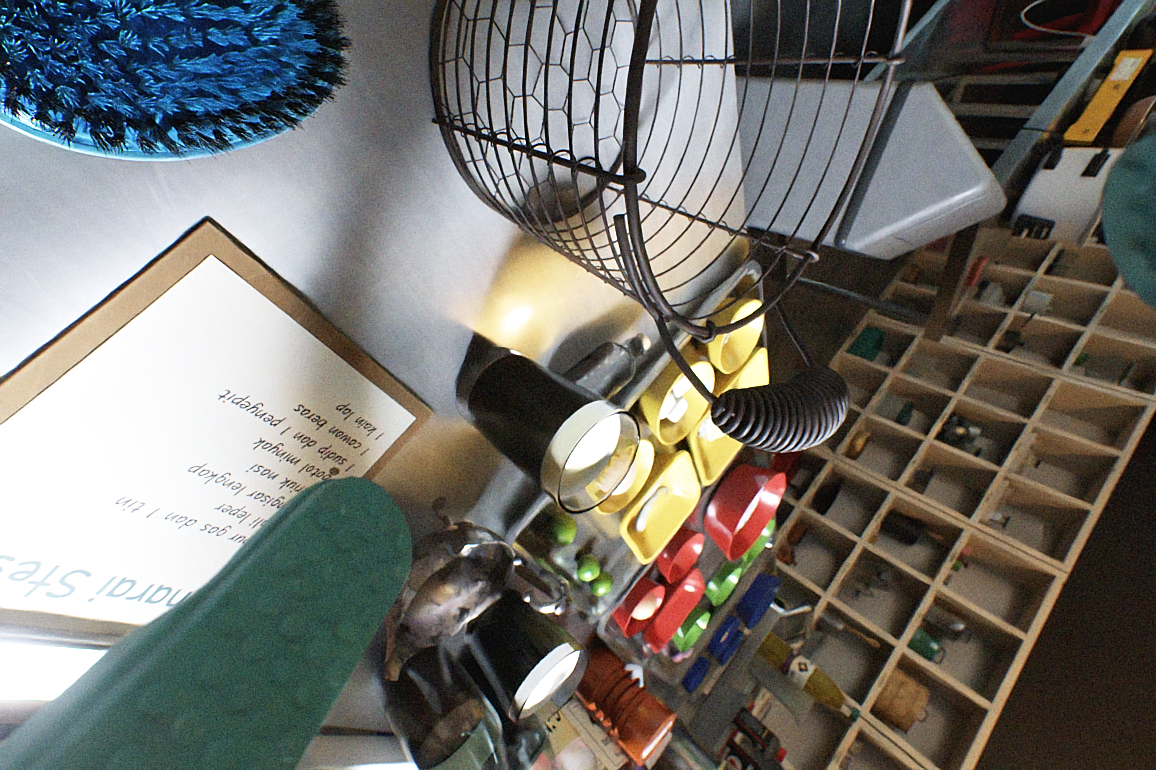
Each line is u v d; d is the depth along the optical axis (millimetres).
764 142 1354
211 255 219
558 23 290
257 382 254
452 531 347
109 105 159
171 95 169
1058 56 2424
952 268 1574
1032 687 2677
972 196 1077
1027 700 2655
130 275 207
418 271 294
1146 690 2559
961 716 2683
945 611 2759
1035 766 2518
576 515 534
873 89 1170
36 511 216
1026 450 3050
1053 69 3849
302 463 289
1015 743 2580
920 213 1133
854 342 3886
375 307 285
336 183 245
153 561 256
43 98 162
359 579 71
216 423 249
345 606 68
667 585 783
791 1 1706
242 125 184
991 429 3349
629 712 672
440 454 366
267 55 194
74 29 149
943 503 3289
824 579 3248
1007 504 3172
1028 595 2888
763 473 783
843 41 2041
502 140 210
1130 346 3241
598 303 418
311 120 227
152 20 173
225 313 232
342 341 277
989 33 2603
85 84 167
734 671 1485
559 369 419
